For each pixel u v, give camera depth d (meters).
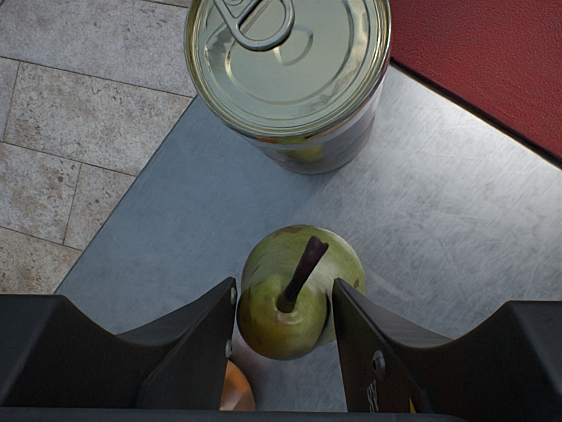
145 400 0.063
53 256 1.243
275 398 0.248
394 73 0.235
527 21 0.218
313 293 0.129
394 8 0.229
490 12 0.221
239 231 0.252
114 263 0.266
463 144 0.229
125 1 1.199
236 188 0.252
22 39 1.259
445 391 0.057
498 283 0.226
